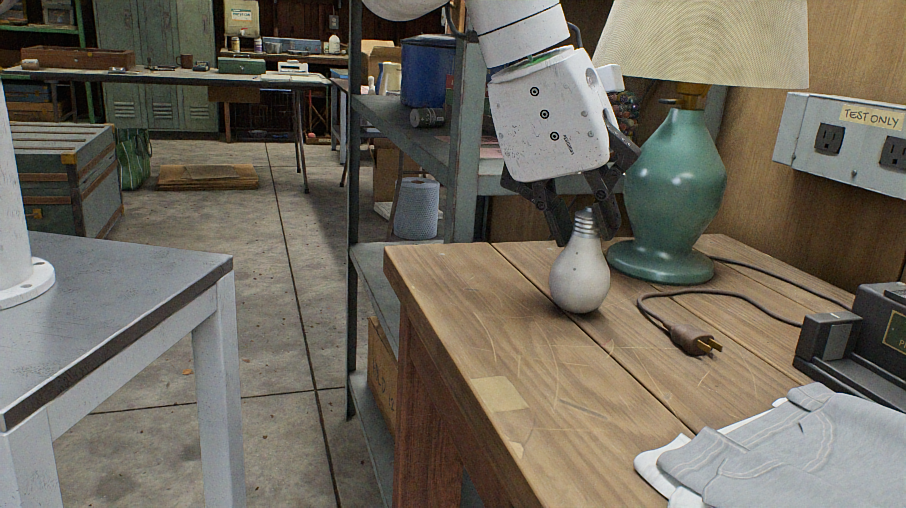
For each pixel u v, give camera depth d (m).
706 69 0.599
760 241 0.873
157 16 5.403
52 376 0.435
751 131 0.880
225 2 5.725
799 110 0.754
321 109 6.610
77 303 0.542
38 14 5.513
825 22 0.761
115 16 5.311
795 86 0.620
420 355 0.729
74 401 0.461
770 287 0.740
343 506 1.583
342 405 1.996
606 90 0.596
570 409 0.470
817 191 0.782
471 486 1.448
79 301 0.546
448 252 0.777
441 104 1.392
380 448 1.554
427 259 0.749
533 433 0.438
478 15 0.523
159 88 5.593
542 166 0.575
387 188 4.175
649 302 0.672
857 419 0.440
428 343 0.602
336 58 5.784
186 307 0.597
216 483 0.735
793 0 0.605
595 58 0.698
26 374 0.435
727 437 0.413
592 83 0.549
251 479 1.652
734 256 0.839
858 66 0.723
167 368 2.130
